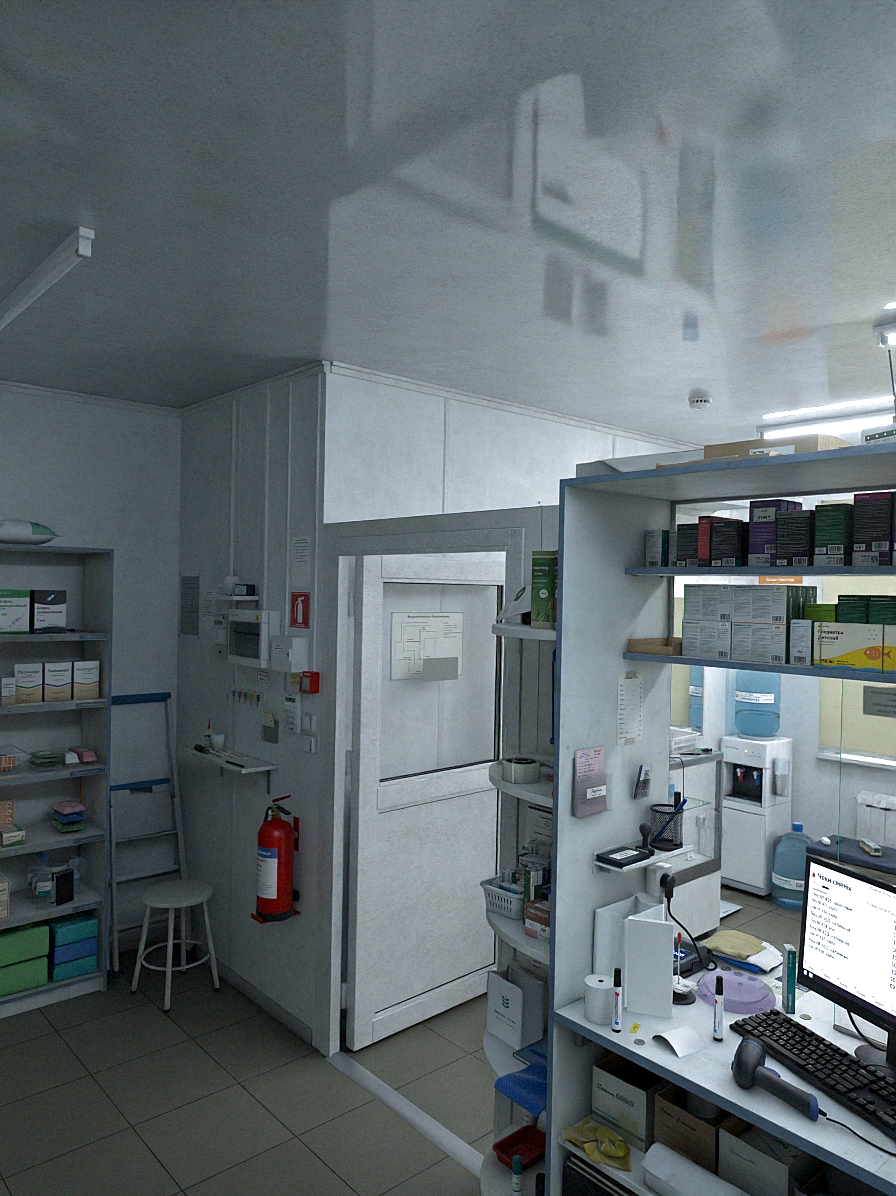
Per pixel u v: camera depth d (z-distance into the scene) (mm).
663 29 1360
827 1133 1497
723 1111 1939
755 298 2581
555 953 1916
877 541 1679
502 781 2109
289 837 3423
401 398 3644
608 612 2018
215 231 2170
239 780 3898
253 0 1311
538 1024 2247
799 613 1833
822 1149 1458
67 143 1750
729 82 1497
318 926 3395
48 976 3784
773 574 1807
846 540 1713
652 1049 1761
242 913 3865
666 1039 1802
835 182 1849
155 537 4323
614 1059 2032
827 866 1829
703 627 1940
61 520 4020
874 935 1714
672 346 3098
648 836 2053
